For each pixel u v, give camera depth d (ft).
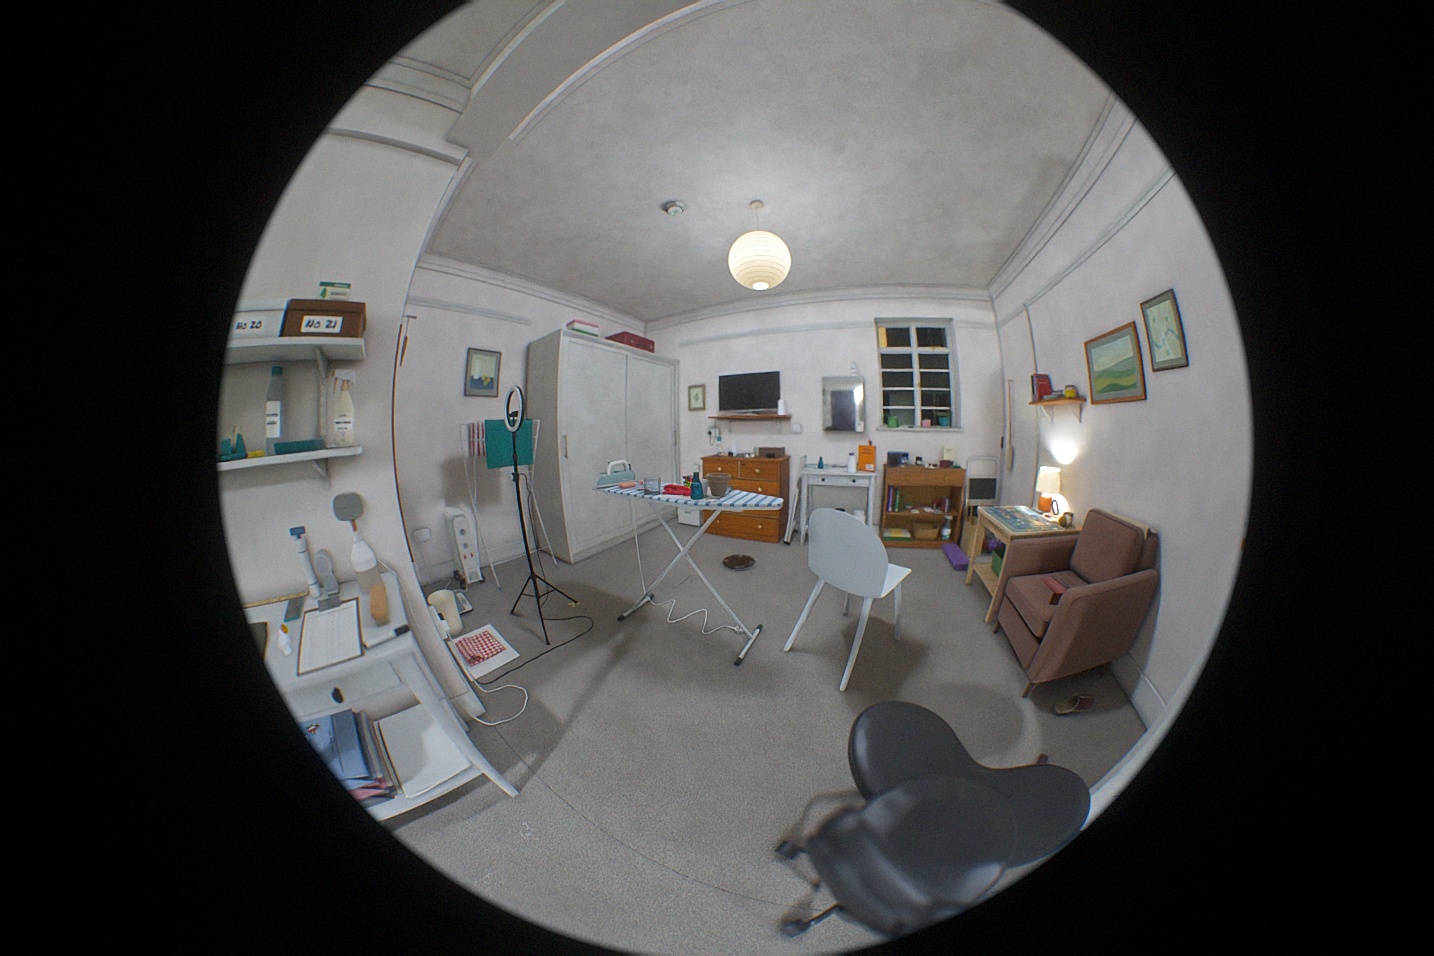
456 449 5.622
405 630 0.904
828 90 1.924
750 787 1.737
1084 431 3.201
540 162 2.815
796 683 3.488
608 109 2.140
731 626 5.089
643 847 0.809
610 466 5.340
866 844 0.237
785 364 10.349
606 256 6.715
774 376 9.999
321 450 0.714
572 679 3.209
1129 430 1.809
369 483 1.384
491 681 2.539
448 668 1.767
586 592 5.940
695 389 11.867
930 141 2.363
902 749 1.360
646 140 3.002
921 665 3.311
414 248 1.443
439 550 4.874
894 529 8.814
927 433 8.491
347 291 0.711
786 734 2.528
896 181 3.662
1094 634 1.217
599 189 4.041
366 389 1.320
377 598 0.918
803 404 10.193
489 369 6.408
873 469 8.200
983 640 3.334
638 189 4.285
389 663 0.640
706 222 5.706
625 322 11.622
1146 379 1.262
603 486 5.158
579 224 5.043
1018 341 5.789
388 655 0.631
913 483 7.891
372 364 1.350
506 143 2.035
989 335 7.194
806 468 9.432
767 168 3.898
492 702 2.166
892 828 0.478
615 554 8.280
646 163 3.579
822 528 3.931
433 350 4.707
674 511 12.309
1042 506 4.234
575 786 1.393
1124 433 1.949
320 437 0.782
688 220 5.580
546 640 3.901
